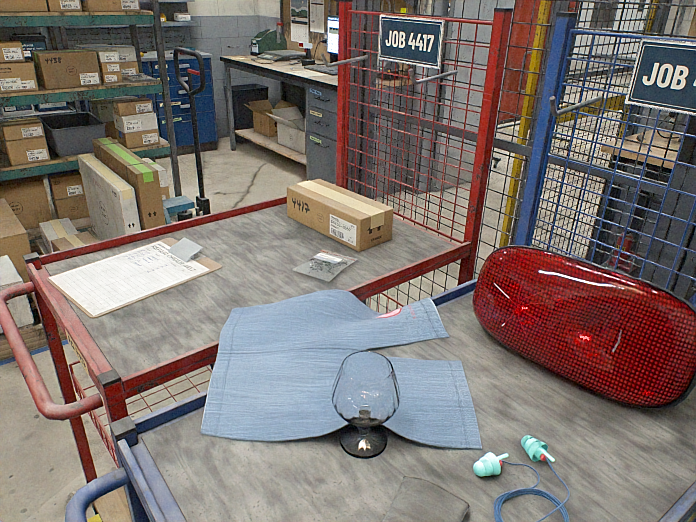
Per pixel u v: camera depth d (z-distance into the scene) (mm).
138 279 1187
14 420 2083
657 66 910
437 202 4303
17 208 3282
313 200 1420
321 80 3961
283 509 684
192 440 782
